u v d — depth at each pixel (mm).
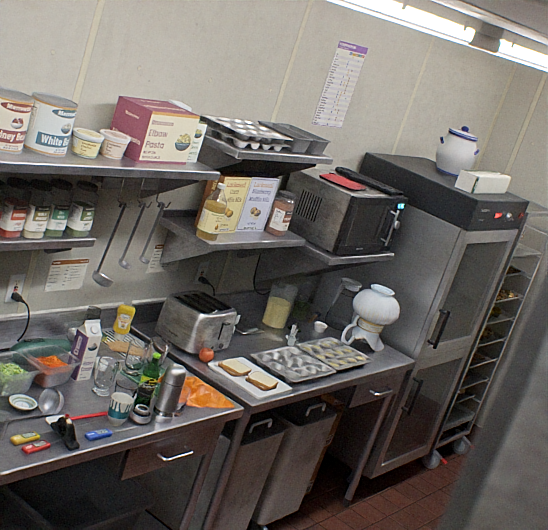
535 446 672
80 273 3939
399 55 5156
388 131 5399
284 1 4231
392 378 4915
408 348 5137
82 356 3587
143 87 3783
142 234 4142
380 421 5106
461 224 4932
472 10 2787
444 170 5425
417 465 6034
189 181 3844
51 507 3952
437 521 5425
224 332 4275
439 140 5925
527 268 6311
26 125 3125
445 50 5519
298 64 4499
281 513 4722
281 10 4241
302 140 4286
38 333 3860
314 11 4426
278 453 4529
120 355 3955
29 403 3324
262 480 4404
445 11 3211
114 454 3429
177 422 3555
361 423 5325
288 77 4477
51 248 3516
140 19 3624
